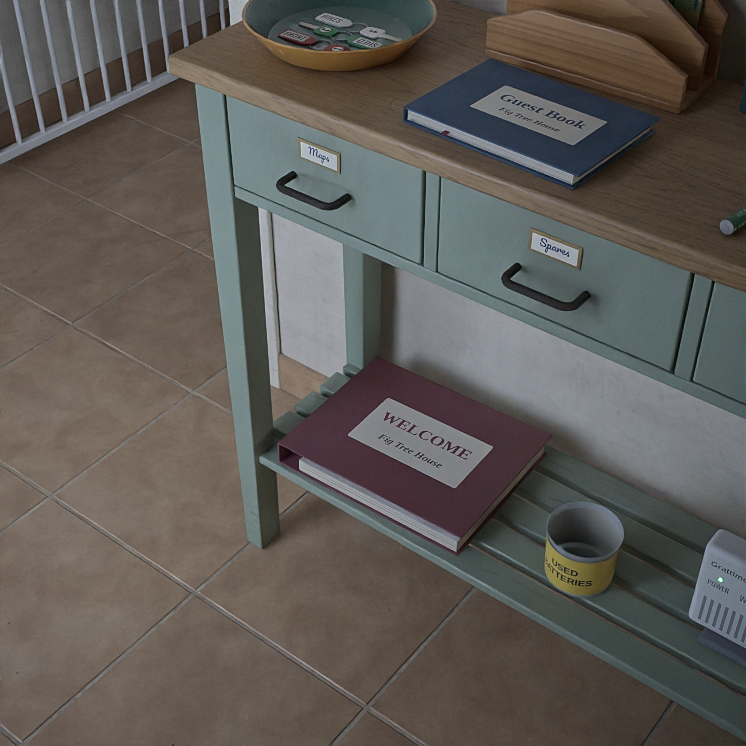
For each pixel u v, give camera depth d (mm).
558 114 1181
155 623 1737
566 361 1667
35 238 2534
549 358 1685
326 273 1902
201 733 1593
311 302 1967
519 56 1299
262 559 1831
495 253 1204
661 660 1440
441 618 1741
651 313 1117
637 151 1159
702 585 1422
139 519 1898
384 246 1304
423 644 1707
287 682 1656
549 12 1249
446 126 1176
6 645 1707
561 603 1509
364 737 1587
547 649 1697
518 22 1277
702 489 1630
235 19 1711
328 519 1896
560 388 1702
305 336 2027
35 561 1830
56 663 1683
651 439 1642
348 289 1791
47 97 2894
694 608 1452
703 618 1451
